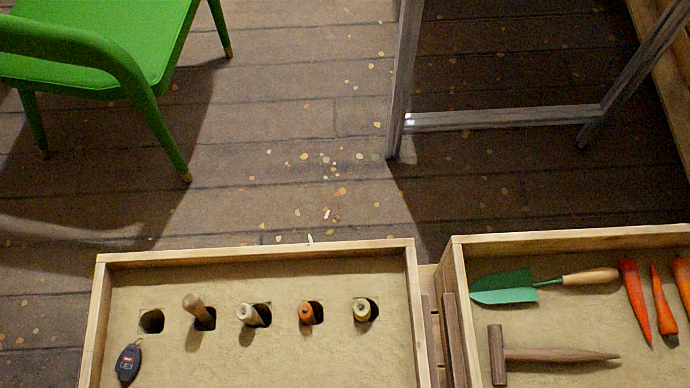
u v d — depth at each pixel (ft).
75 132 6.358
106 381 3.304
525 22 6.998
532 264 3.769
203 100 6.533
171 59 4.881
